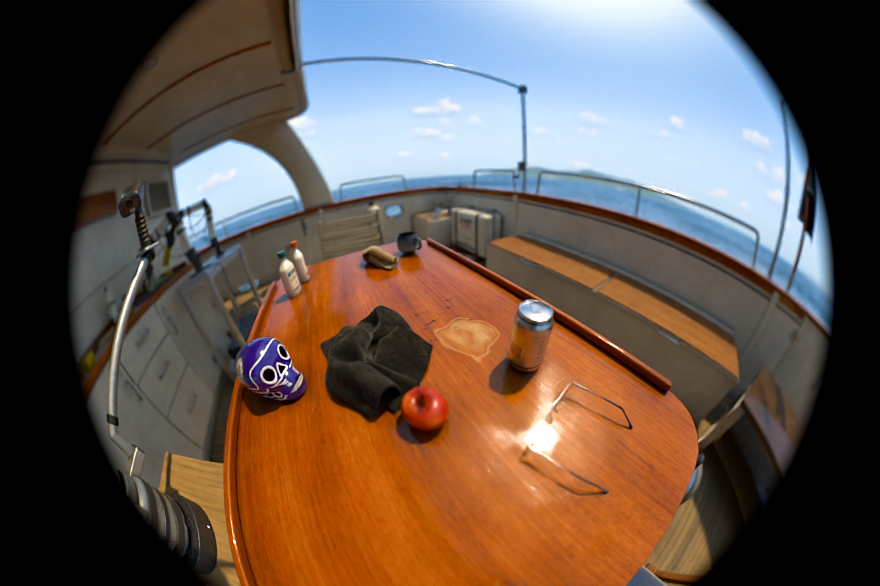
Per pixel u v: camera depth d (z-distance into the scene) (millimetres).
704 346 571
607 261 1483
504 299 565
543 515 144
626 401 258
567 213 1694
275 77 697
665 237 983
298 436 235
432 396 265
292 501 140
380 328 428
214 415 695
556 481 181
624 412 225
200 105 408
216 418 691
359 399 287
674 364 714
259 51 358
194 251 693
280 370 340
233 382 991
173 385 403
